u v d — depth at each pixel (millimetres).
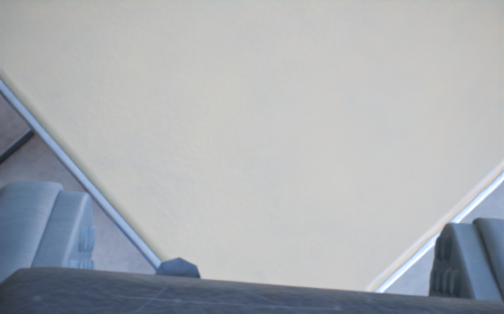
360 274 330
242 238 329
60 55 331
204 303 55
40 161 1077
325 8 338
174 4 335
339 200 332
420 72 337
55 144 330
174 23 335
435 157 335
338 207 331
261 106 333
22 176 1074
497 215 1098
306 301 56
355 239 331
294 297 56
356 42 337
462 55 339
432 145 335
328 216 331
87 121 330
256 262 328
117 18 334
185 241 328
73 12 333
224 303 55
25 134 1079
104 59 332
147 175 329
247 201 330
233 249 328
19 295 54
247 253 328
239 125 332
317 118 334
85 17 333
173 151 330
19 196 143
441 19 340
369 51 337
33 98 330
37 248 134
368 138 334
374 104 336
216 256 328
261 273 328
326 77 336
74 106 330
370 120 335
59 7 333
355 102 335
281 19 337
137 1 335
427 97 337
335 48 337
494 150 336
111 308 54
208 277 327
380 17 339
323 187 332
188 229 328
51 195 144
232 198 330
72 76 331
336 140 334
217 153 331
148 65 333
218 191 330
